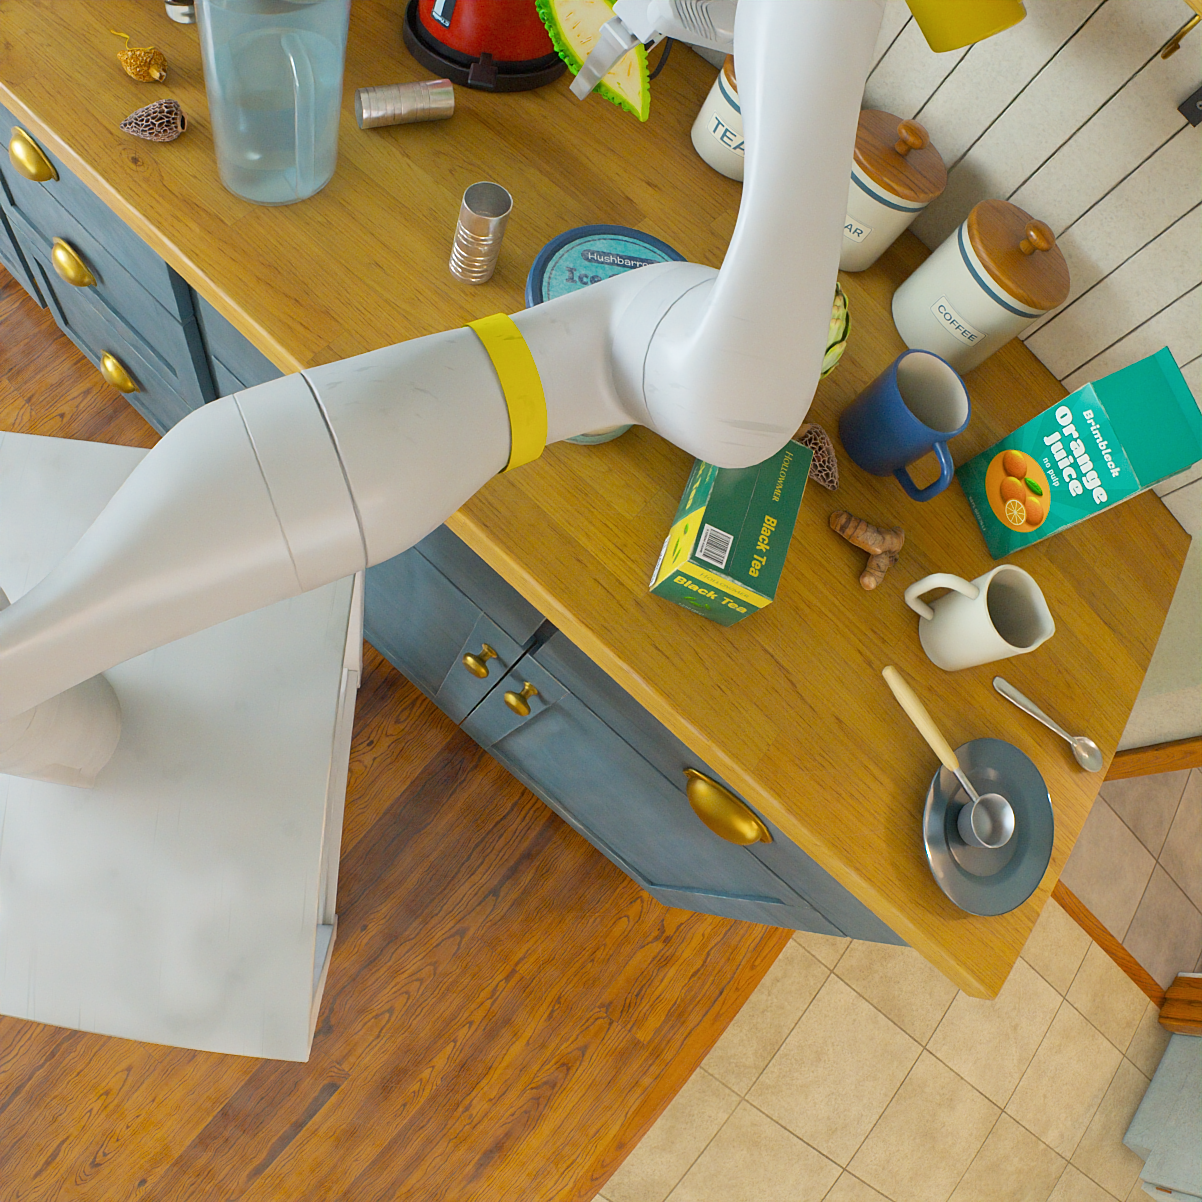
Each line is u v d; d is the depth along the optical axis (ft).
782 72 1.067
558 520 2.071
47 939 1.647
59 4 2.083
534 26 2.226
